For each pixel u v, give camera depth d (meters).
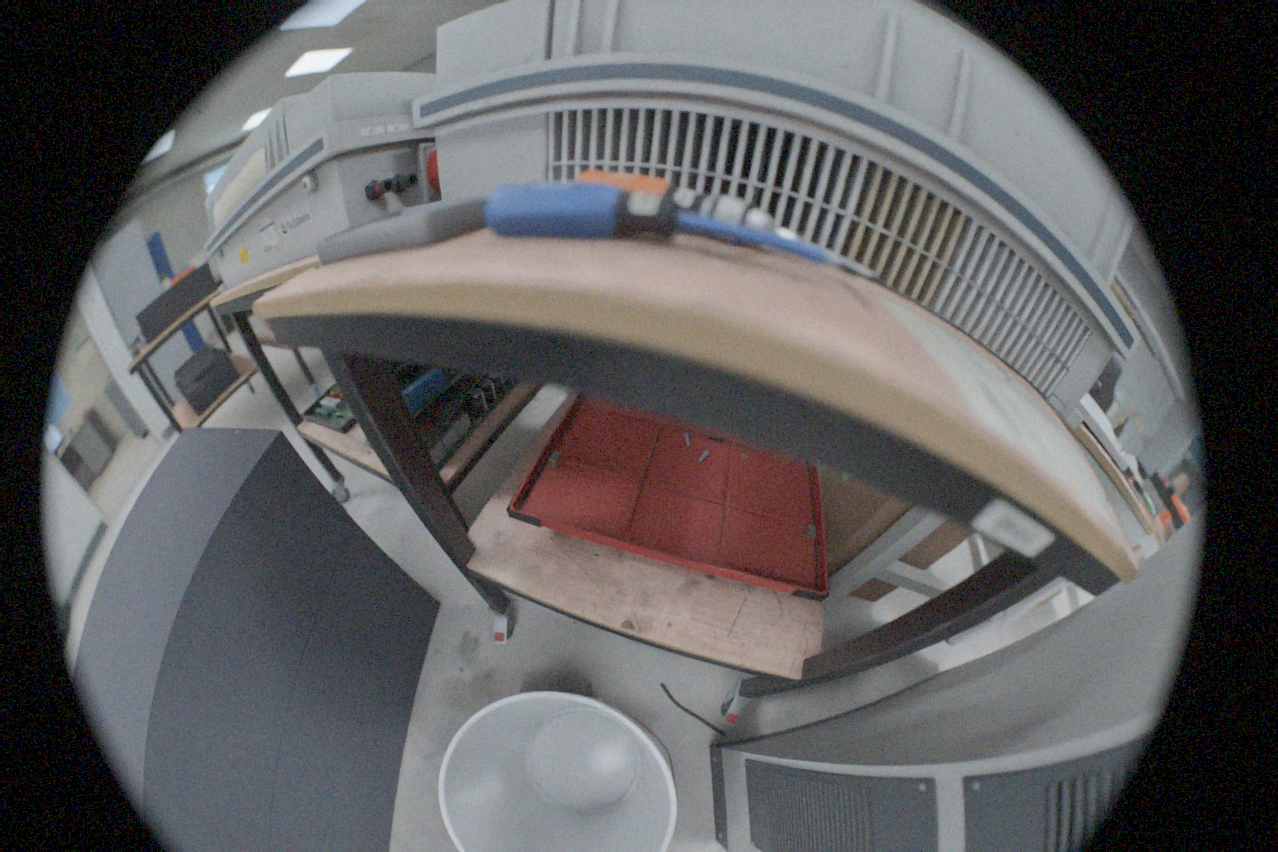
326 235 0.213
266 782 0.168
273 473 0.276
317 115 0.094
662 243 0.138
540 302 0.093
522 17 0.075
